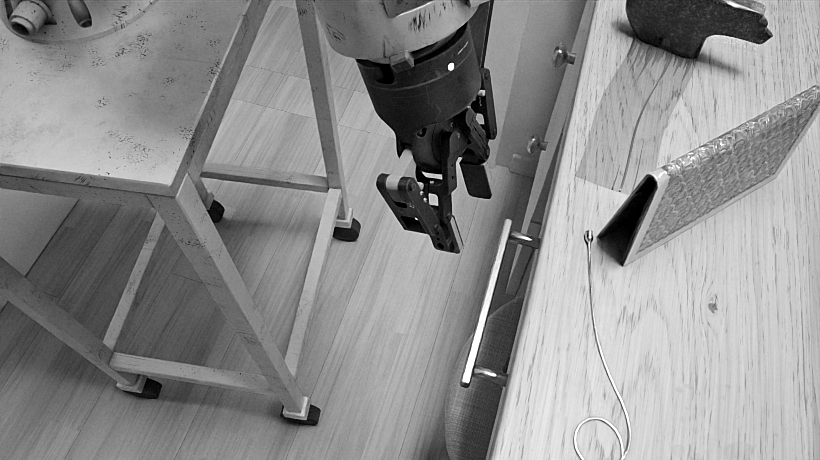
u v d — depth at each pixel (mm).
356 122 1482
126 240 1305
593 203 461
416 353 1177
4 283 698
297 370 958
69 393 1130
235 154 1429
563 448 367
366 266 1275
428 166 406
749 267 433
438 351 1179
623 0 586
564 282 426
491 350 704
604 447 368
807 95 397
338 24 331
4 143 464
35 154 458
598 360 396
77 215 1338
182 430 1097
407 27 321
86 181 456
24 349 1174
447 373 1156
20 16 482
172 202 464
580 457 363
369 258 1285
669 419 376
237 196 1366
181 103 486
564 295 421
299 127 1473
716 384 388
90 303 1227
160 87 495
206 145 503
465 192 1375
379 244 1303
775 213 457
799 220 454
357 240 1308
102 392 1131
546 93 1185
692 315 413
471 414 665
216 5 549
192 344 1183
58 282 1251
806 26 570
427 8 317
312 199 1363
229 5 549
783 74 536
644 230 401
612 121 504
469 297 1239
